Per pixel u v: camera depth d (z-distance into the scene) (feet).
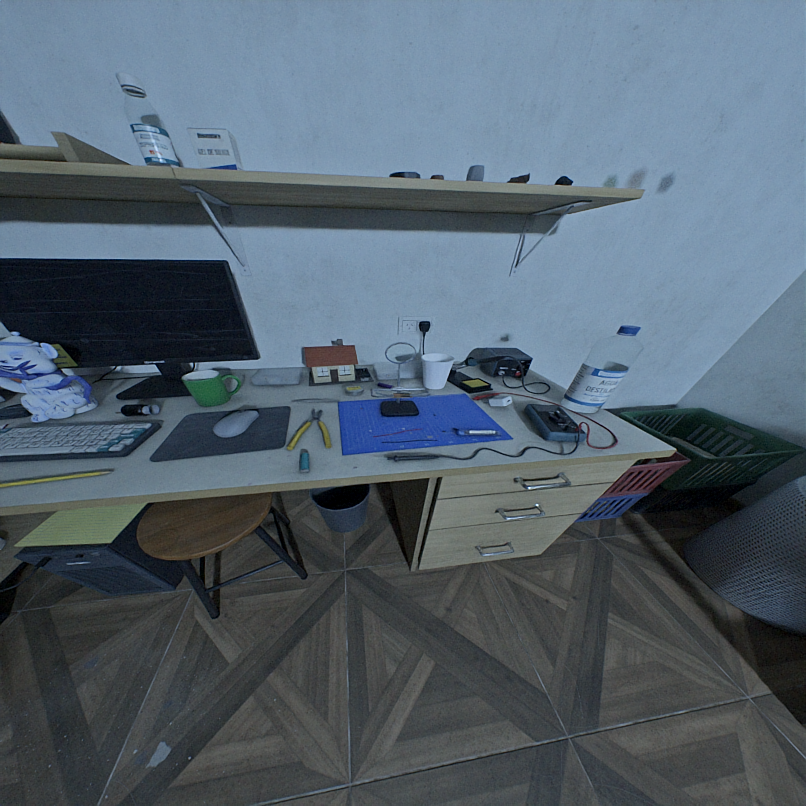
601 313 3.128
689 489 3.431
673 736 2.016
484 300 2.846
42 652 2.423
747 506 3.716
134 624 2.615
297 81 1.719
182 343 2.286
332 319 2.776
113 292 1.994
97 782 1.820
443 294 2.748
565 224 2.461
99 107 1.690
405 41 1.668
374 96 1.802
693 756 1.934
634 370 3.810
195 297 2.105
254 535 3.479
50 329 2.061
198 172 1.439
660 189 2.370
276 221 2.181
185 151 1.861
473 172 1.751
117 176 1.413
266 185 1.549
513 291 2.820
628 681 2.281
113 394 2.410
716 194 2.452
